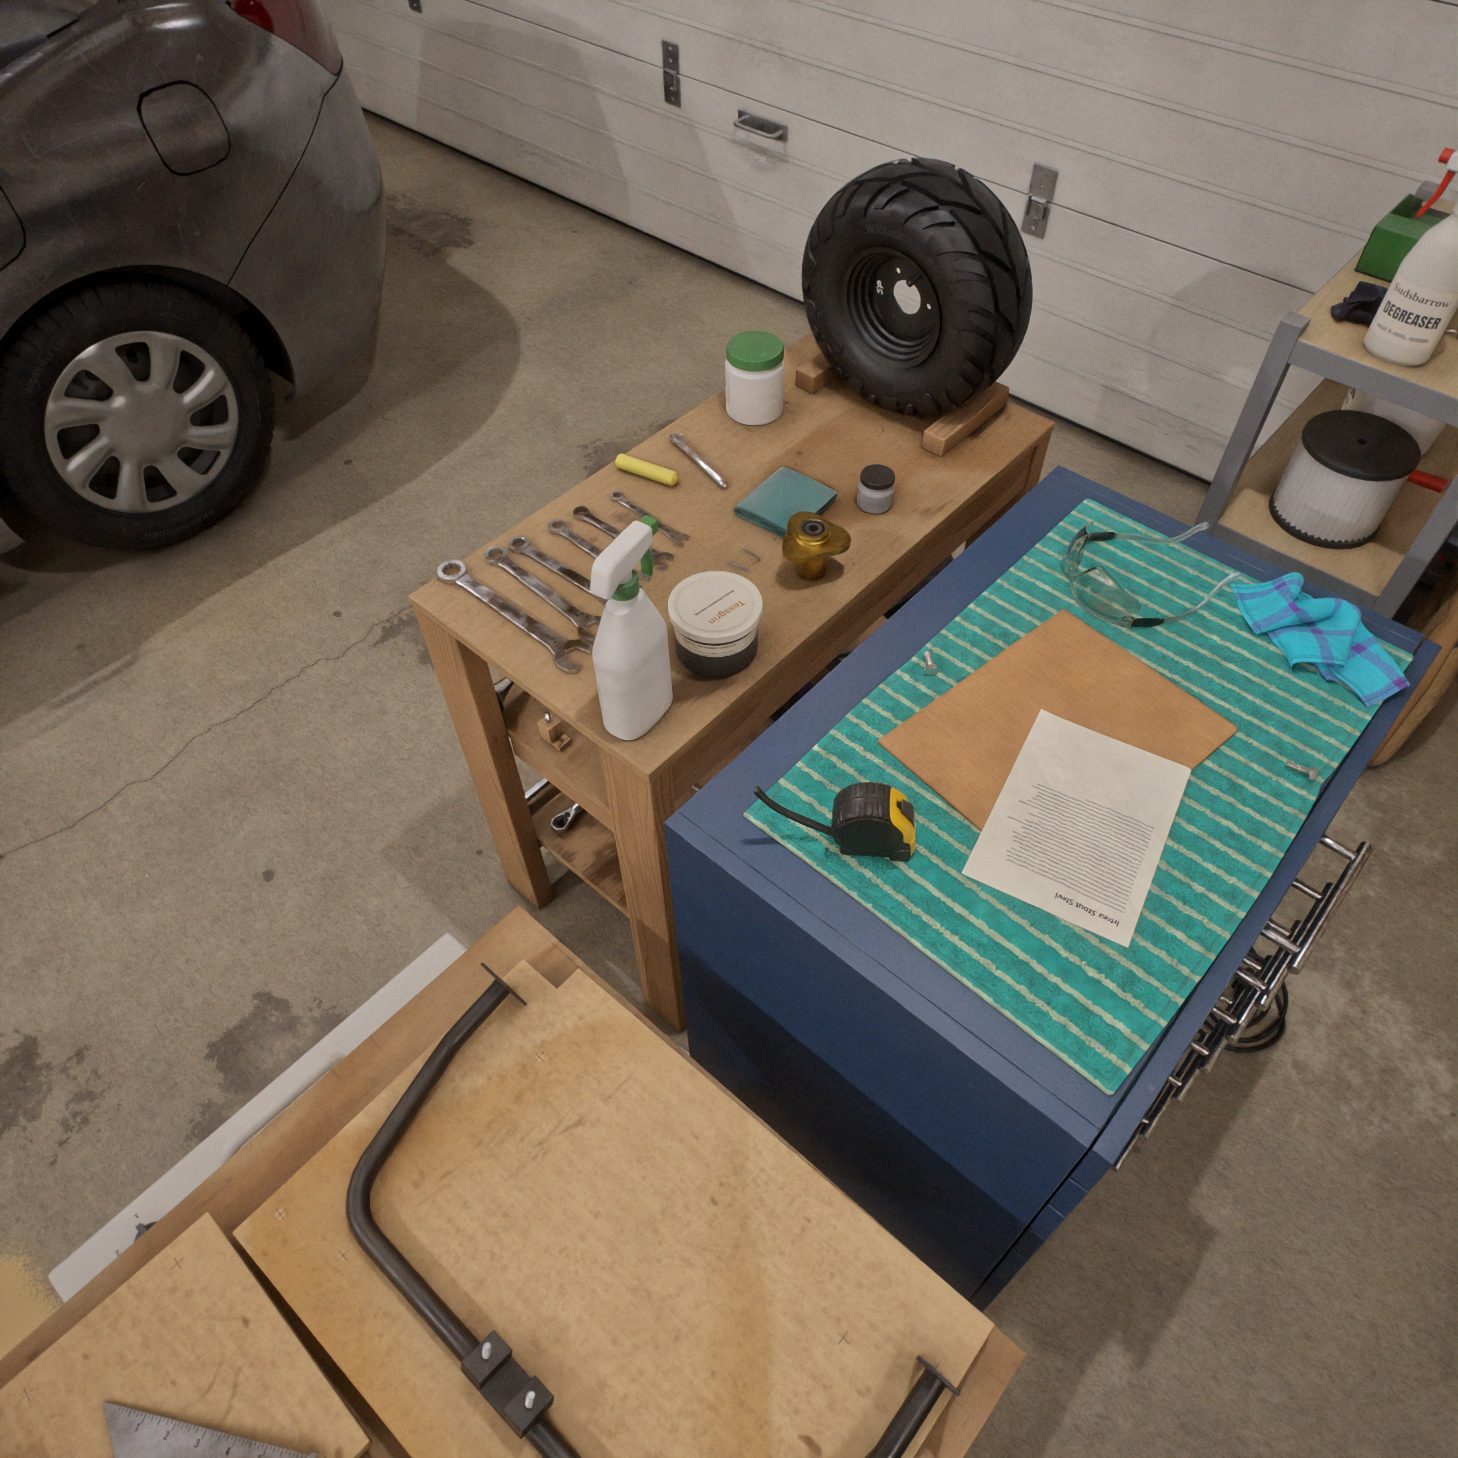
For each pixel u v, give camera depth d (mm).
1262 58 2070
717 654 1273
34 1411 804
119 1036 1805
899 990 865
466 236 3574
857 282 1556
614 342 3154
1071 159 2440
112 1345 831
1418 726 2207
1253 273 2323
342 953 1899
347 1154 922
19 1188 1650
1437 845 2024
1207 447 2634
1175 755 1005
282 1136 962
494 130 3749
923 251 1411
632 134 3316
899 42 2551
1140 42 2198
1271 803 973
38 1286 1561
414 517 2656
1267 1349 1499
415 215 3672
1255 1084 1737
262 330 2549
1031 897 912
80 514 2349
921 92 2589
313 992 1852
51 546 2598
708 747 1312
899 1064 934
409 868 2010
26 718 2252
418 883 1989
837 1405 802
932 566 1573
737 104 2980
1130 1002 852
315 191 2390
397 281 3389
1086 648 1093
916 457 1583
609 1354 825
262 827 2072
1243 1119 1701
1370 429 1802
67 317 2131
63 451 2312
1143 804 970
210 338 2366
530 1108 946
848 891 919
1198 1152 1670
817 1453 784
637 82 3178
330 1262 868
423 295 3333
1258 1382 1474
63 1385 815
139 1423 794
